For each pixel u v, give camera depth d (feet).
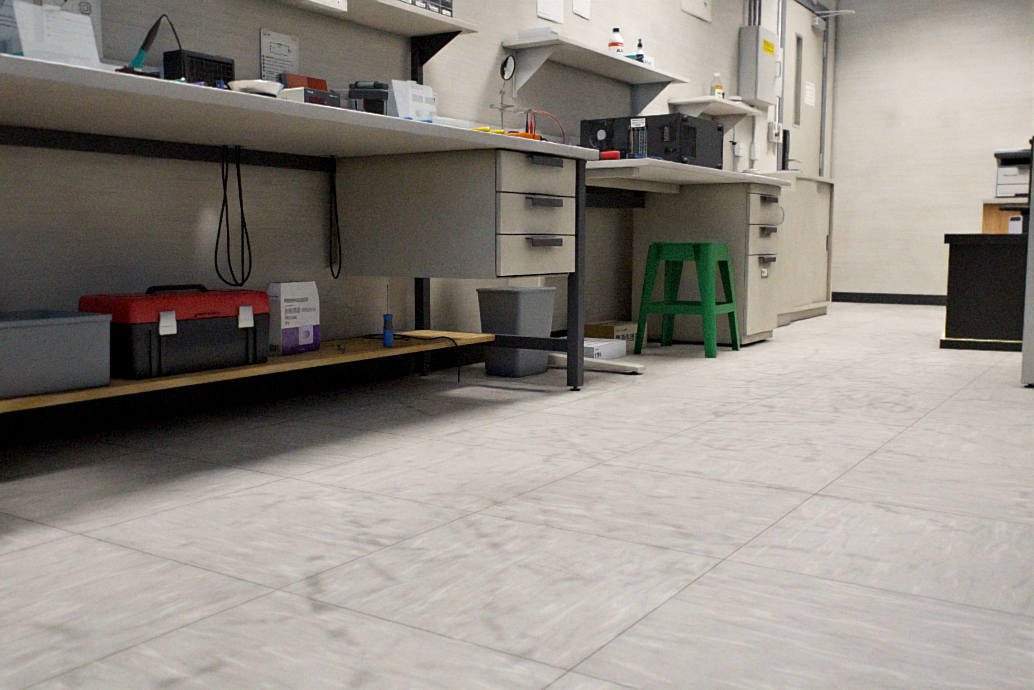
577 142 13.727
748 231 13.925
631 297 15.741
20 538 5.044
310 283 8.820
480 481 6.256
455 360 11.888
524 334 10.970
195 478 6.320
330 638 3.785
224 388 8.967
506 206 8.713
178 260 8.474
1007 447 7.321
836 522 5.360
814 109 23.157
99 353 6.677
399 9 9.495
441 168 8.966
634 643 3.744
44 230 7.447
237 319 7.742
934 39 22.959
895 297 23.928
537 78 13.050
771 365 12.118
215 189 8.758
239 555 4.779
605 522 5.351
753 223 14.024
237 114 6.345
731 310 13.520
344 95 10.044
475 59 11.876
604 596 4.238
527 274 9.533
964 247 13.828
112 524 5.295
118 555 4.775
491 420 8.377
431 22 10.059
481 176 8.731
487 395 9.728
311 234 9.773
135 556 4.761
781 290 17.351
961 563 4.681
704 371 11.549
